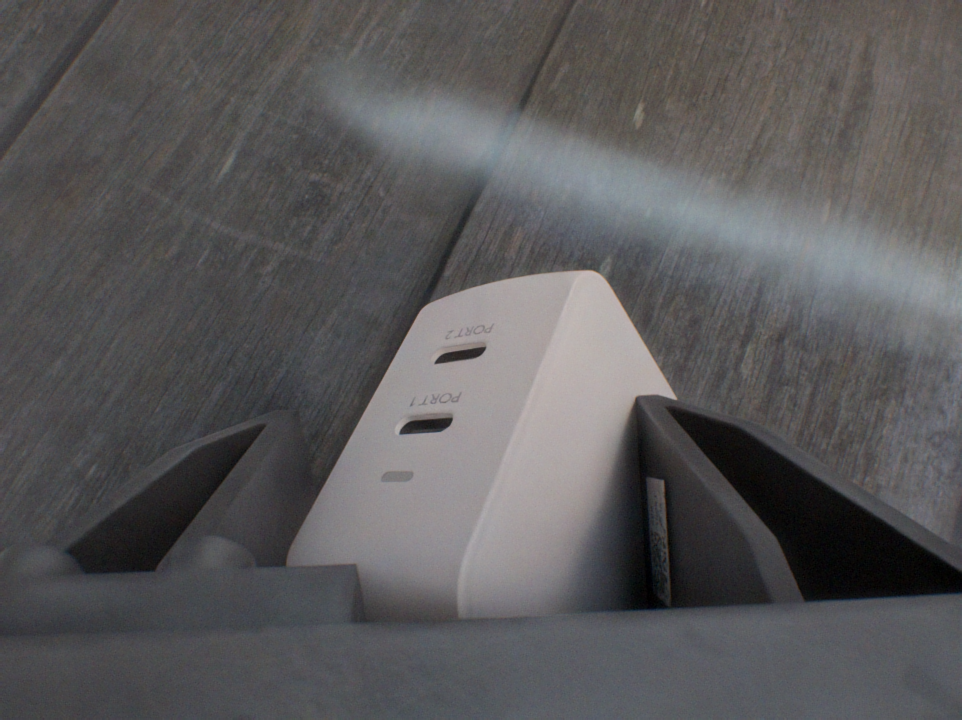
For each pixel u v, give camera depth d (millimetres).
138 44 405
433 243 353
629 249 346
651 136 366
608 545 85
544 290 93
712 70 377
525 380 84
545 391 83
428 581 72
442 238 354
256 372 336
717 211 350
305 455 97
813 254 340
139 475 79
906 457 306
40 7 419
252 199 367
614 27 390
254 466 76
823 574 79
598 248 347
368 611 76
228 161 376
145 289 354
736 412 317
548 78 381
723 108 369
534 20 395
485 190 361
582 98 376
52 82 400
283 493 86
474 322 96
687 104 371
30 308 354
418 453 84
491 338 92
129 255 361
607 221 351
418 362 97
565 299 91
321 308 345
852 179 352
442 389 90
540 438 80
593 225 351
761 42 381
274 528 81
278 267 353
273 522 81
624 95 375
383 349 336
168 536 82
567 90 378
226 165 375
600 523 84
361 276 349
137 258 360
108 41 407
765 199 351
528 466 78
